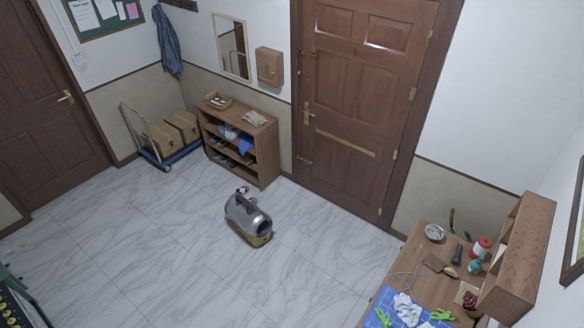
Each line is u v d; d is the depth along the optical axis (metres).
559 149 1.818
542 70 1.667
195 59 3.556
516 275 1.171
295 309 2.601
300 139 3.169
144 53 3.531
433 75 2.014
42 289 2.756
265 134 3.151
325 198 3.451
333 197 3.354
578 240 0.990
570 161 1.545
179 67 3.708
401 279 1.913
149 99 3.813
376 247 3.015
